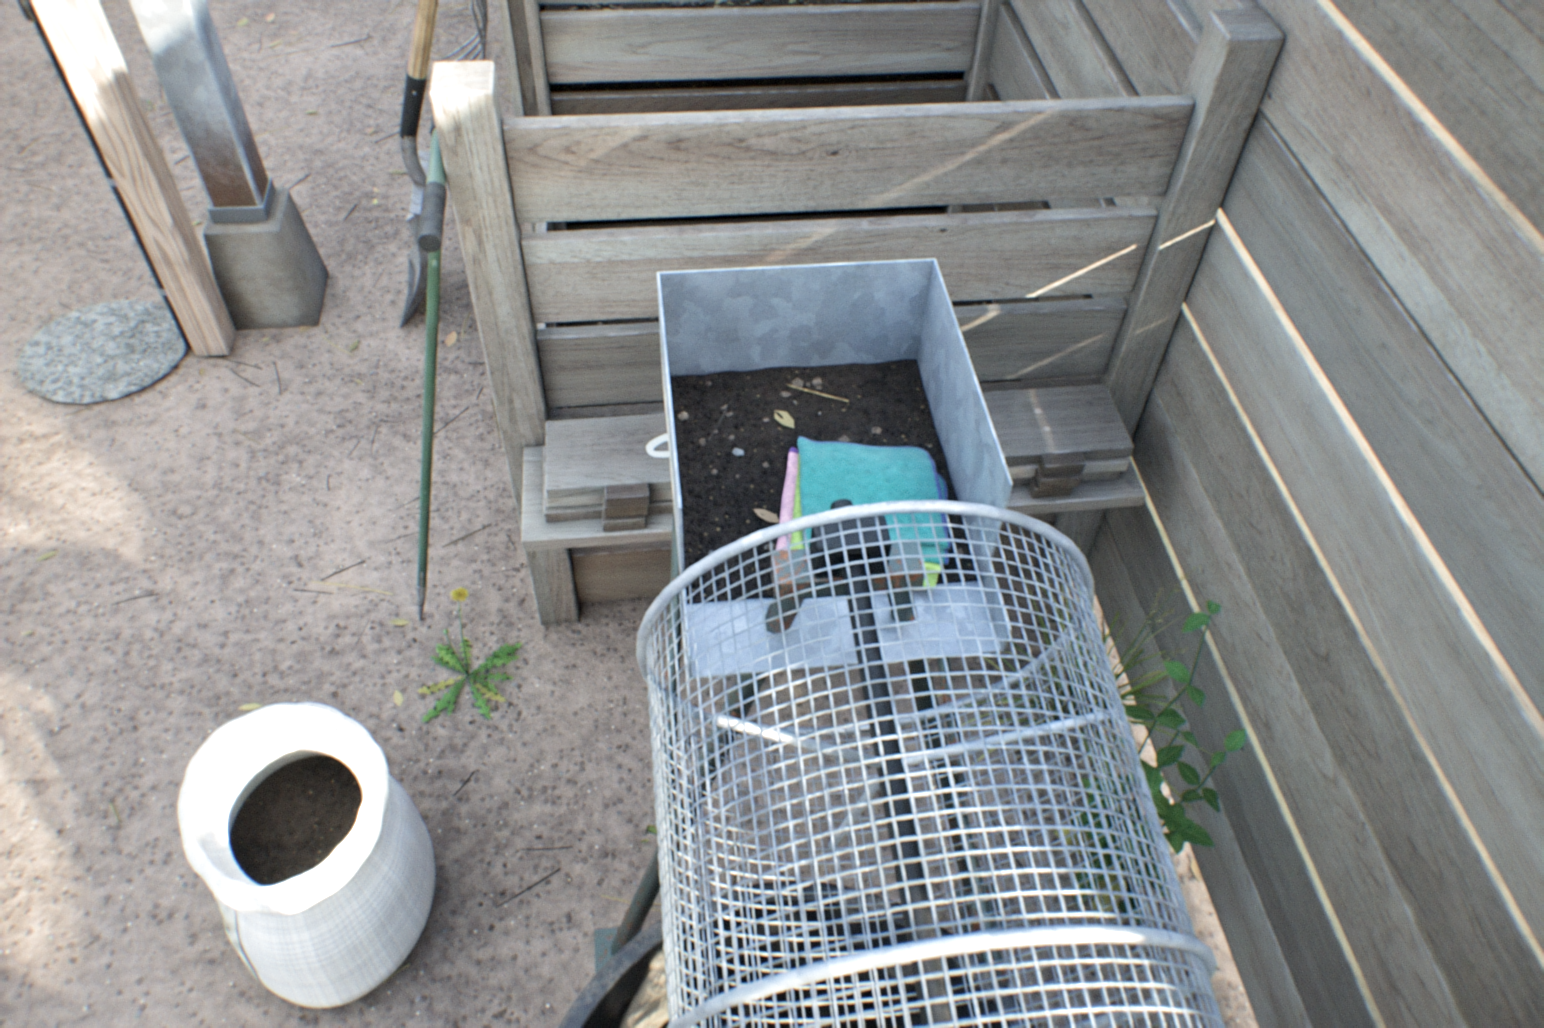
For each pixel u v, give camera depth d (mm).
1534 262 1041
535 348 1617
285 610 2089
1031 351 1763
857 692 2021
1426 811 1242
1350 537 1339
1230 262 1562
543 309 1587
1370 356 1280
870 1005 1514
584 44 2263
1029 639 2108
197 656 2020
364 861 1532
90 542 2171
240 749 1579
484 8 3113
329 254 2751
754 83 2434
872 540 1039
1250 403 1536
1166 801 1575
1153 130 1497
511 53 2210
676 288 1266
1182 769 1497
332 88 3223
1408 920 1289
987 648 1130
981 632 1142
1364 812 1363
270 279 2491
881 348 1371
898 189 1514
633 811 1862
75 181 2895
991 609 1156
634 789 1887
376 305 2640
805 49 2328
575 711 1976
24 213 2803
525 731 1948
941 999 668
